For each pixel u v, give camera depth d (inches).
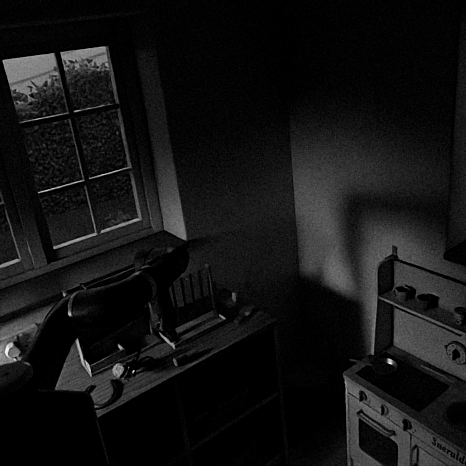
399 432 74.41
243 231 92.08
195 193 83.69
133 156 84.94
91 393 68.17
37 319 72.55
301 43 83.65
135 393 67.04
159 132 80.78
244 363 85.90
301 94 87.37
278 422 88.38
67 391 32.85
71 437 33.85
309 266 100.57
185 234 84.78
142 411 84.13
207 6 76.65
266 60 85.79
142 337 78.56
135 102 82.07
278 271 100.19
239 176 88.40
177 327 80.44
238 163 87.57
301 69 85.51
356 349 96.37
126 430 80.48
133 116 82.45
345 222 88.12
